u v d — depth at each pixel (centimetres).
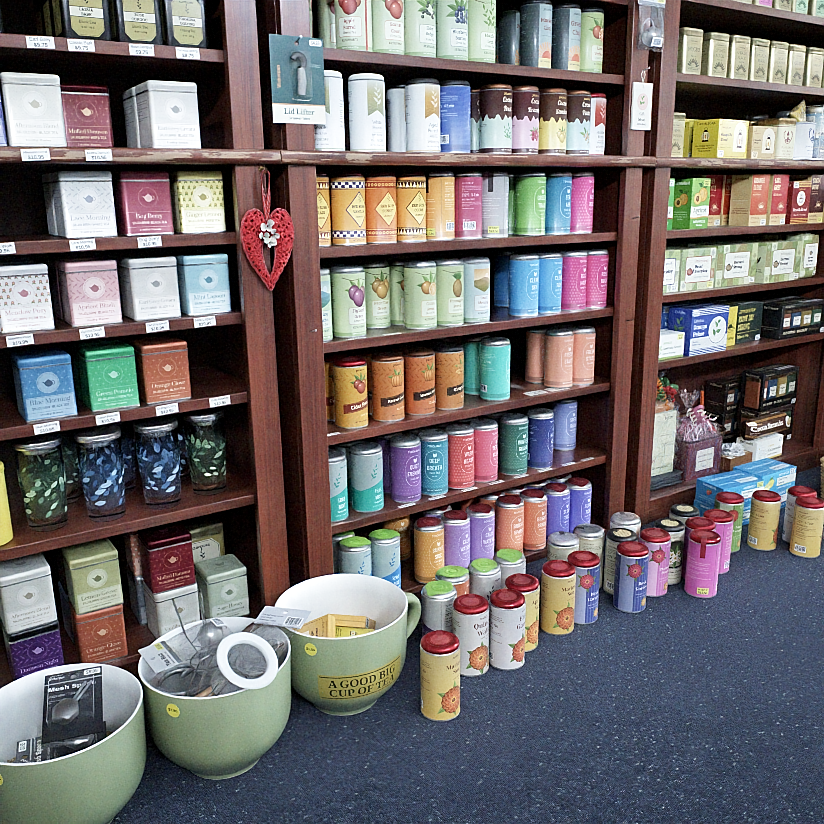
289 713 126.4
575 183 183.7
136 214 131.6
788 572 187.1
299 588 146.6
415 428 181.6
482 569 161.0
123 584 170.1
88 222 127.7
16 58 124.4
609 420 201.1
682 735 131.6
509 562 164.6
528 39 168.7
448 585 154.6
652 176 190.5
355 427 163.2
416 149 156.4
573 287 188.6
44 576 134.5
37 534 135.3
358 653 129.7
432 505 176.6
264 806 117.7
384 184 155.2
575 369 196.5
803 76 220.6
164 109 127.6
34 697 120.0
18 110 116.4
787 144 212.9
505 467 191.1
